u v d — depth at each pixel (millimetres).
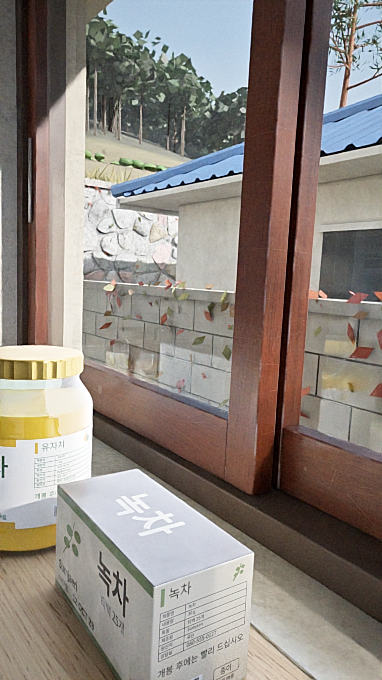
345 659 312
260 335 440
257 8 430
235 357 468
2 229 920
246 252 451
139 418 617
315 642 325
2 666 297
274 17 414
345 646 323
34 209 883
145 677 261
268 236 428
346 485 413
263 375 445
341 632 335
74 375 423
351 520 410
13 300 947
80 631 327
